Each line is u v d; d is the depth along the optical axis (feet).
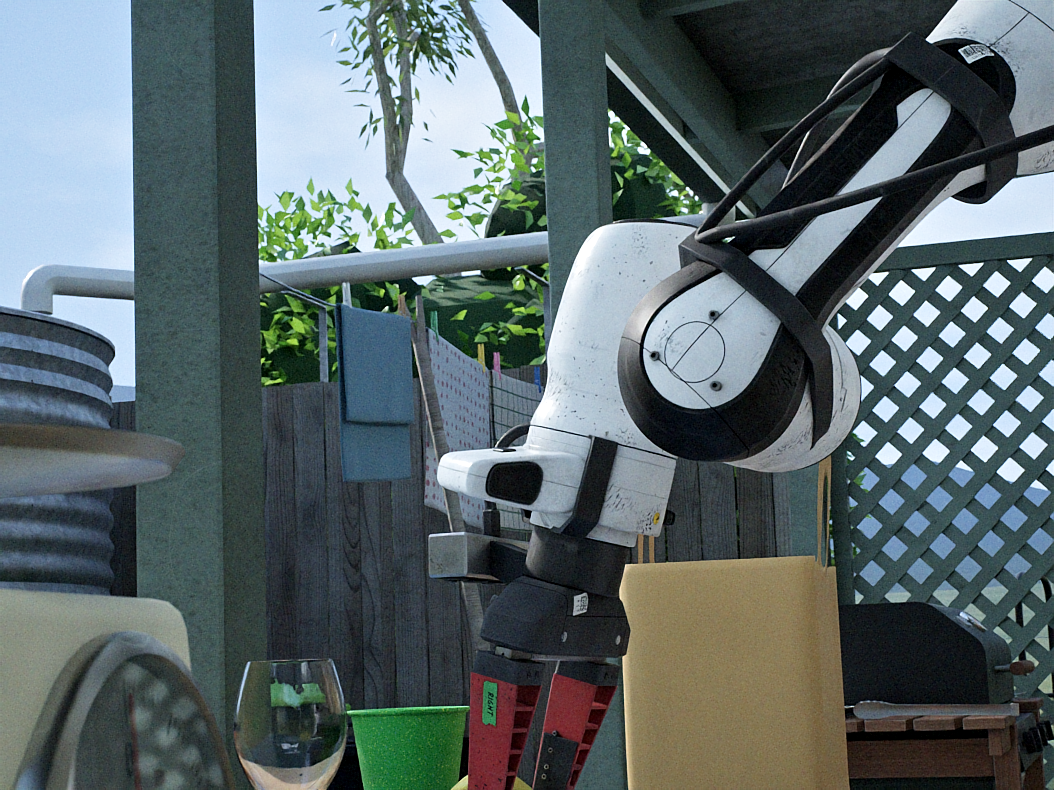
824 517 16.765
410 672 18.046
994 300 16.910
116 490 19.220
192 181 5.854
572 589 3.570
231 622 5.686
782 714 4.323
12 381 15.324
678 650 4.395
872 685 12.237
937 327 17.002
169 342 5.812
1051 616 16.420
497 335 31.373
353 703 18.187
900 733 12.146
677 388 3.197
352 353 13.295
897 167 3.195
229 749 5.614
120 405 19.321
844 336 17.241
